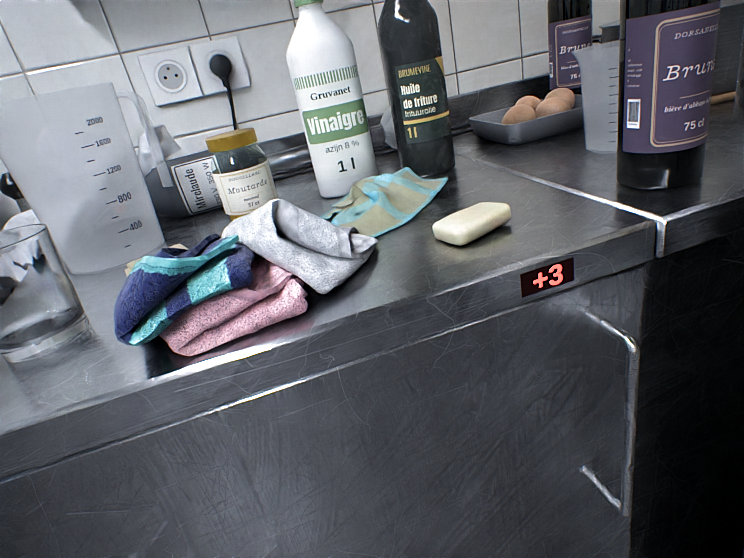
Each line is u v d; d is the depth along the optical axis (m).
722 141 0.558
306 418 0.386
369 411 0.402
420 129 0.639
